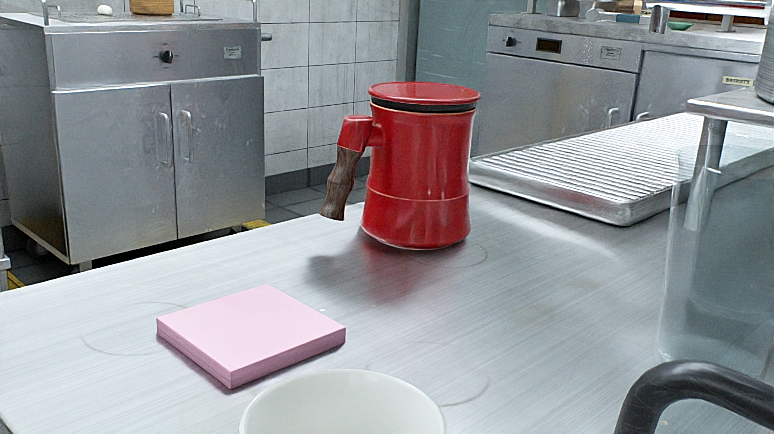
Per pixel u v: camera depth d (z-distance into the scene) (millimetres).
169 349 398
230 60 2501
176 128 2402
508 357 408
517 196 696
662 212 677
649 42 2247
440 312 457
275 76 3349
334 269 514
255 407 261
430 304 467
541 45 2519
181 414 342
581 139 858
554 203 666
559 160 752
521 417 353
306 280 493
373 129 532
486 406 361
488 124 2748
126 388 360
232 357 373
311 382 283
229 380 363
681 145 850
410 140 526
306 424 285
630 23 2496
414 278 505
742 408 216
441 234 548
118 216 2339
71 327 416
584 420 353
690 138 890
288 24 3323
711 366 222
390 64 3851
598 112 2417
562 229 618
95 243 2308
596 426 349
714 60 2143
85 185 2234
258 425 263
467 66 3618
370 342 416
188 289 471
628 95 2331
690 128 955
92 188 2252
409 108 518
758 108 576
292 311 426
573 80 2459
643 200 633
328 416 288
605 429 347
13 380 362
